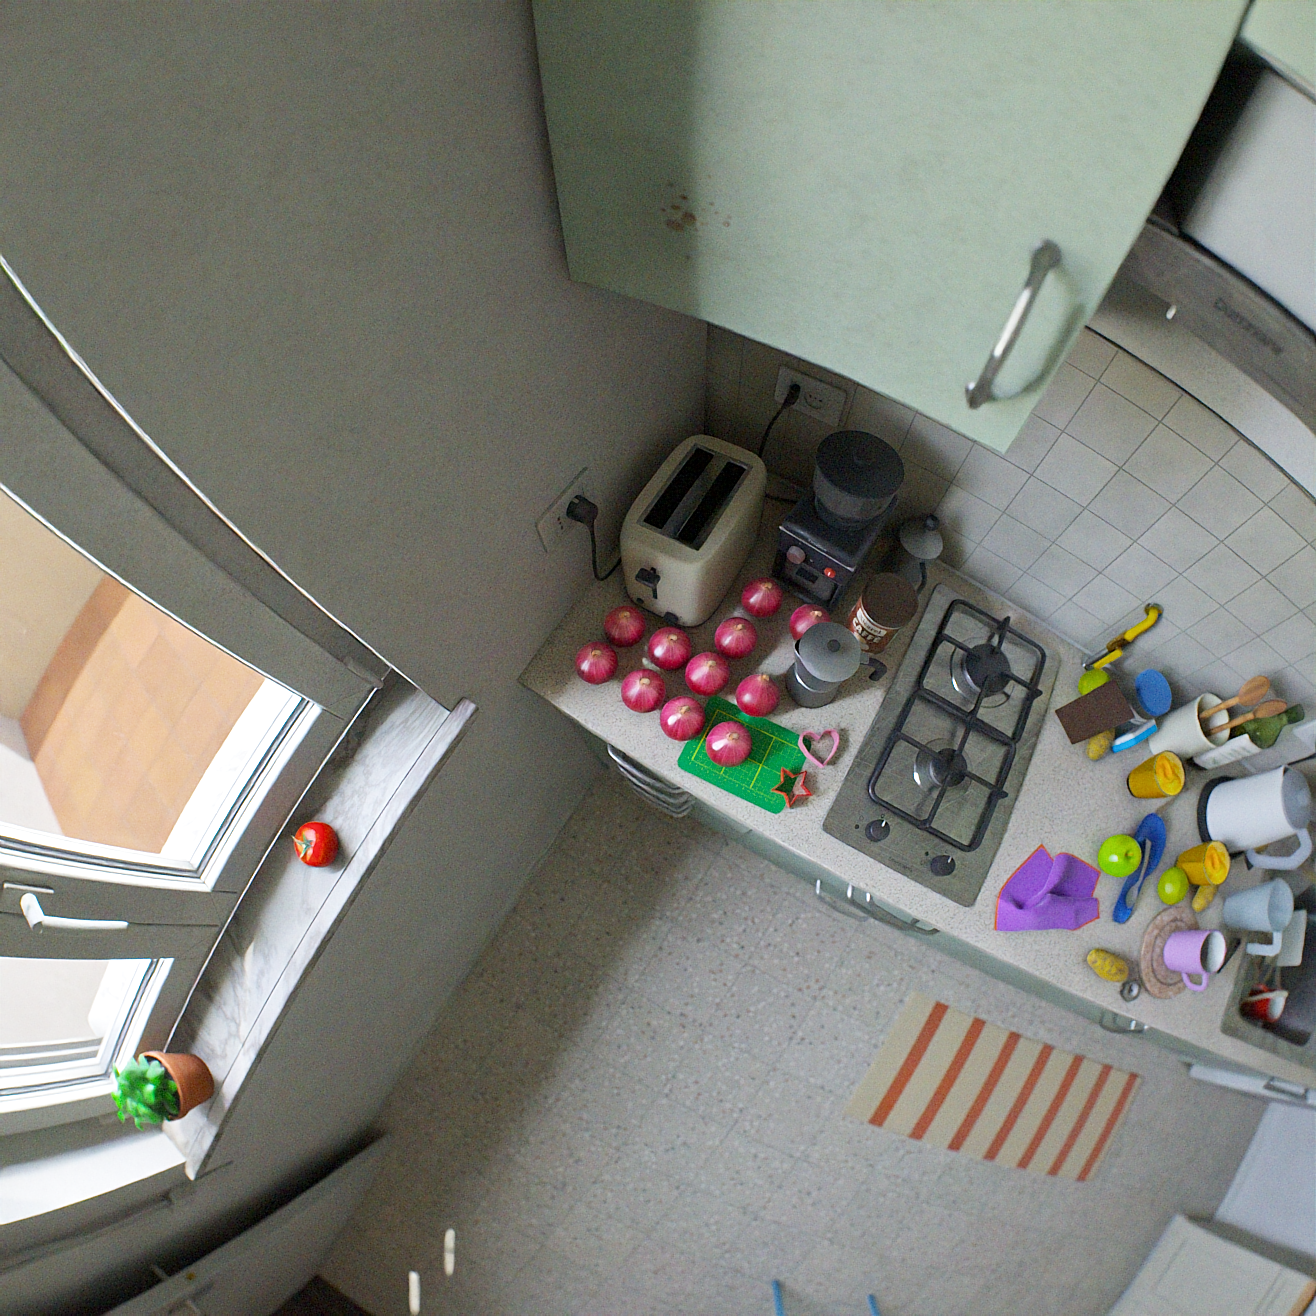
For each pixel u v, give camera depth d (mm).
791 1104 1354
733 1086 1380
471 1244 1087
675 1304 1026
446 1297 966
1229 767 860
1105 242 225
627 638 896
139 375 206
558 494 747
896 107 225
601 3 220
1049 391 611
